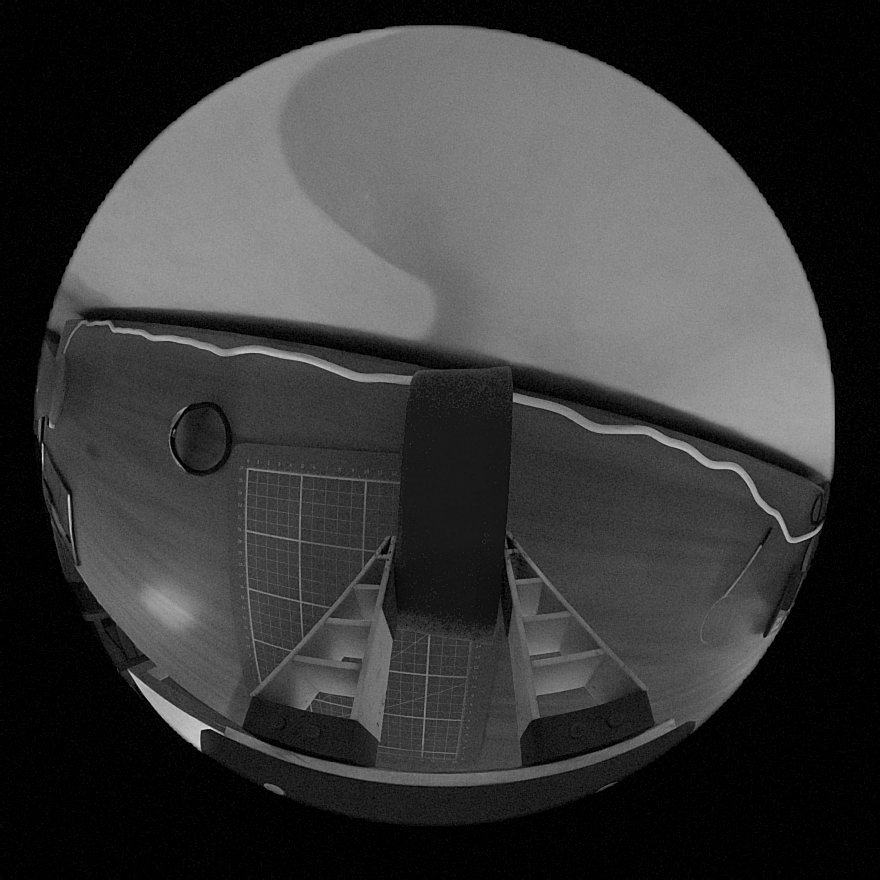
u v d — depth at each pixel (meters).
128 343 0.267
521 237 0.105
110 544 0.238
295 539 0.223
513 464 0.224
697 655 0.186
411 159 0.078
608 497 0.215
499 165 0.074
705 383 0.162
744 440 0.231
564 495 0.218
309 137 0.070
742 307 0.086
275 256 0.151
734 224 0.054
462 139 0.067
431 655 0.206
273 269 0.166
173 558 0.231
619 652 0.197
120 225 0.102
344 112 0.060
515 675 0.078
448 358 0.267
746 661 0.167
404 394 0.235
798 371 0.092
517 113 0.054
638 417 0.280
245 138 0.066
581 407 0.228
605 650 0.066
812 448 0.156
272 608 0.217
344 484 0.226
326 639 0.086
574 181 0.071
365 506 0.223
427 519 0.109
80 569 0.238
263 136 0.067
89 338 0.282
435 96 0.053
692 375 0.160
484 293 0.152
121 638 0.996
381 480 0.225
